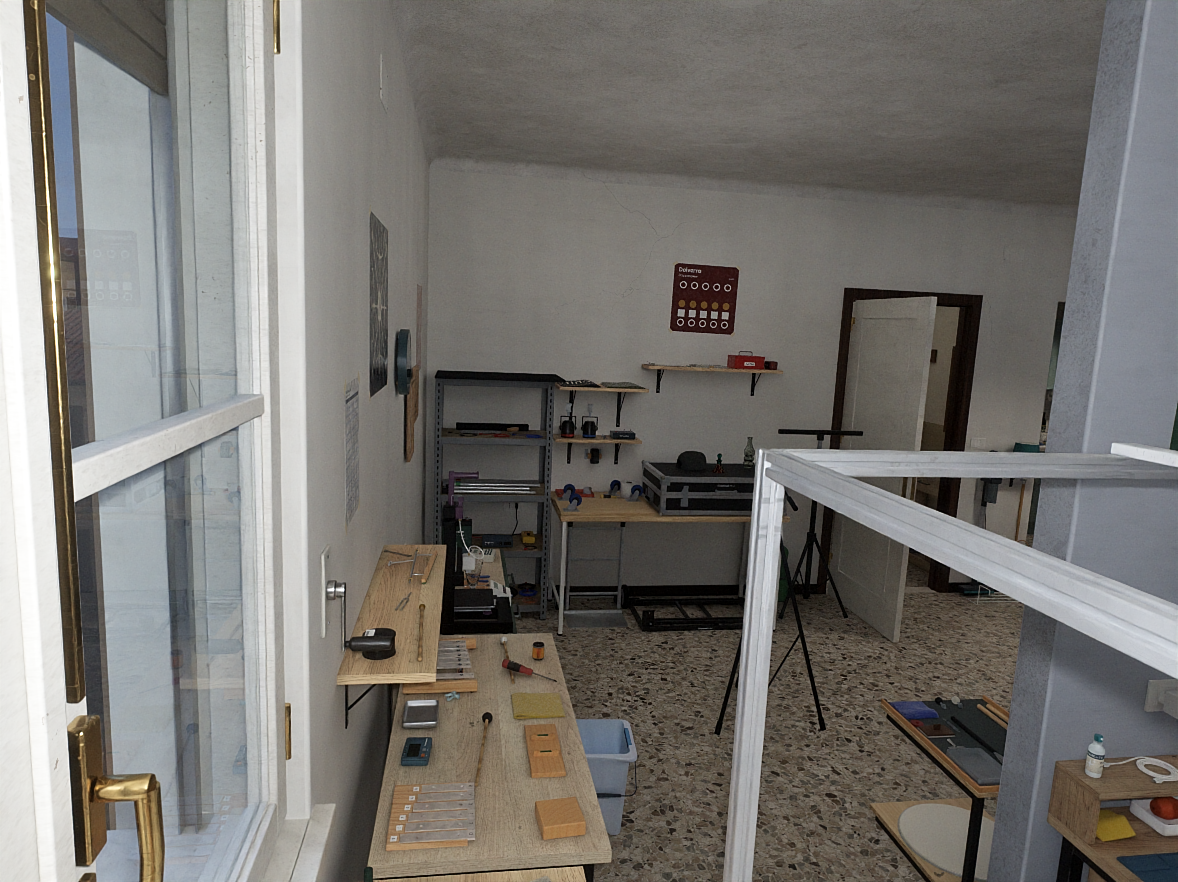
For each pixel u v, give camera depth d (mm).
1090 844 1727
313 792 1286
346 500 1585
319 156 1230
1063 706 1821
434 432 4963
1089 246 1717
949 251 5311
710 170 4703
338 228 1425
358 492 1767
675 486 4551
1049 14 2275
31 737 476
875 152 4061
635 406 5141
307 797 1257
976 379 5495
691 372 5163
